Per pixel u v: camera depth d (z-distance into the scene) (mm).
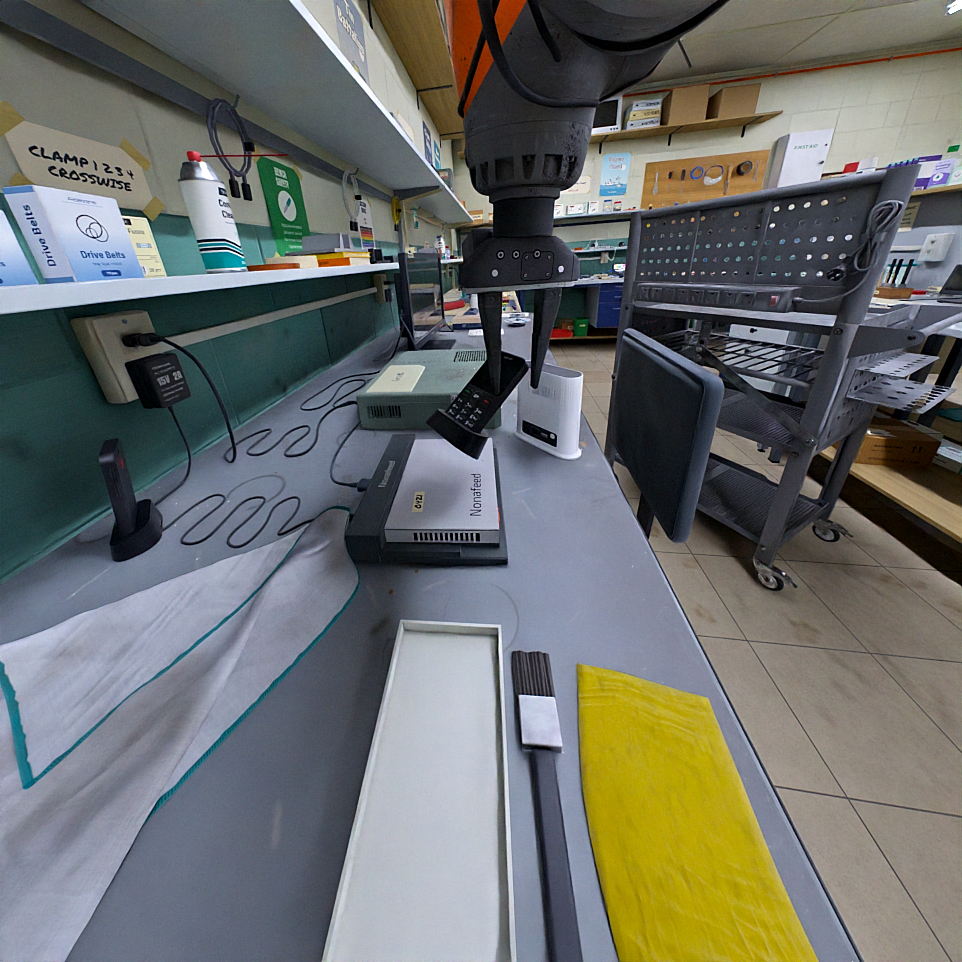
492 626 269
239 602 313
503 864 169
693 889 160
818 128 3183
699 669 242
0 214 269
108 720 237
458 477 415
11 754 223
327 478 494
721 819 178
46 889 167
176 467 554
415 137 2115
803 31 2585
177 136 560
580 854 172
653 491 666
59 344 409
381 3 1411
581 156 258
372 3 1407
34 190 278
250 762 212
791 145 3143
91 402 440
